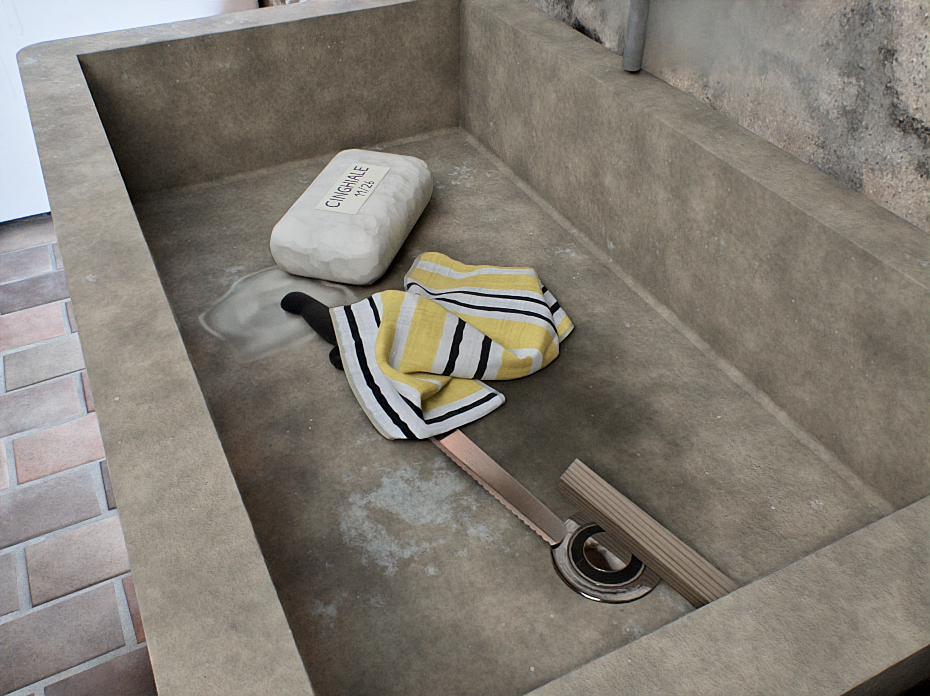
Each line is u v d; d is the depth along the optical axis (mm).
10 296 1956
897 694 375
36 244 2131
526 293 770
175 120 922
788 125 686
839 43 620
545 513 596
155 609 353
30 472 1537
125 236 578
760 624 346
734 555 575
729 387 706
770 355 674
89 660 1253
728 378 715
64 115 730
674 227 742
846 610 351
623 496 589
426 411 668
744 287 680
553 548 578
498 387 706
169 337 493
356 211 812
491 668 512
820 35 632
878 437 596
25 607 1323
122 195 622
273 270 843
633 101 747
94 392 456
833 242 585
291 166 1011
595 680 327
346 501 613
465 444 646
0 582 1355
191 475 410
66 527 1443
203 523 387
